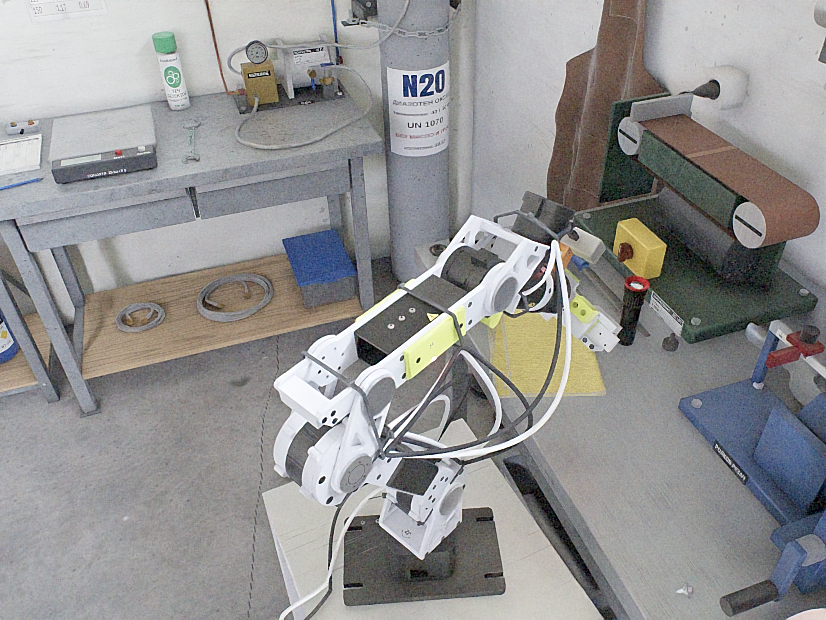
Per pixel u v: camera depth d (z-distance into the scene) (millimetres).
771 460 942
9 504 2065
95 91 2249
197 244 2679
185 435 2254
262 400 2365
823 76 1210
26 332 2200
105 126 2056
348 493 694
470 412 2300
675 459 1005
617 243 1329
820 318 1236
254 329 2403
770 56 1308
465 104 2705
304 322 2425
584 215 1451
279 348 2566
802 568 813
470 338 1221
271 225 2735
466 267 742
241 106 2245
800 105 1269
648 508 943
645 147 1314
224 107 2267
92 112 2262
